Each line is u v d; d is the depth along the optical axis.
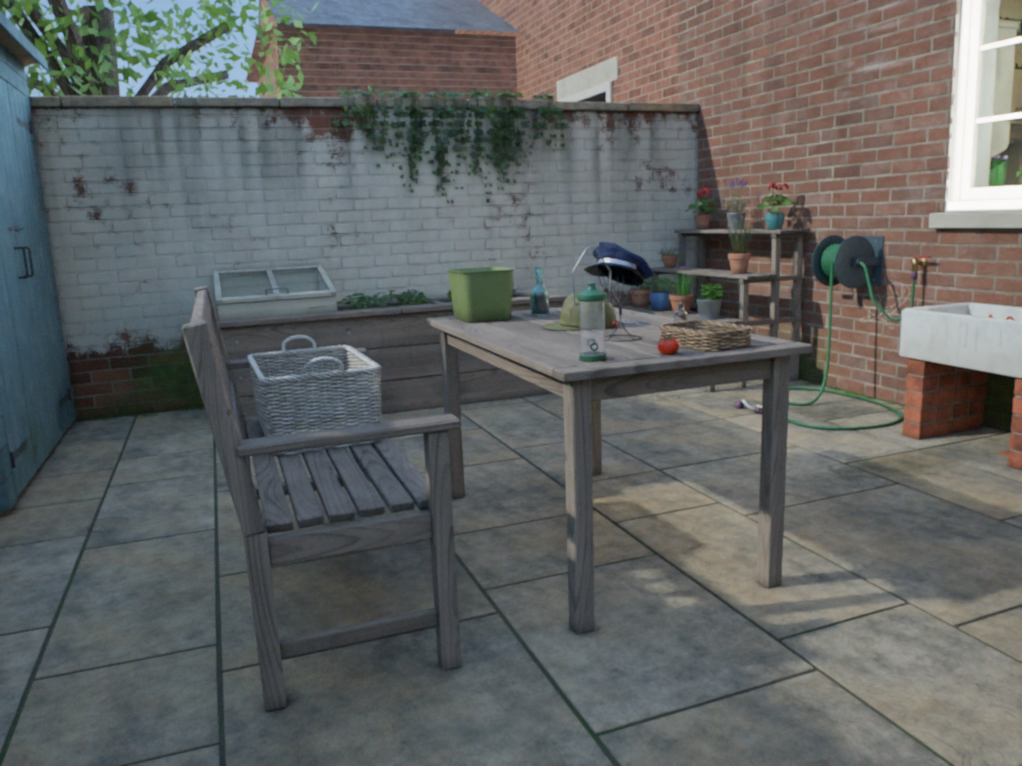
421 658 2.001
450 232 5.353
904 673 1.842
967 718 1.664
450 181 5.252
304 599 2.344
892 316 4.358
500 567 2.515
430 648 2.048
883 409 4.276
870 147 4.369
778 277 4.889
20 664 2.024
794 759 1.568
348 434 1.739
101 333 4.696
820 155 4.741
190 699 1.854
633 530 2.766
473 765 1.594
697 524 2.797
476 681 1.891
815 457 3.496
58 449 4.114
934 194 4.012
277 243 4.964
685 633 2.069
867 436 3.785
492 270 2.841
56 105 4.368
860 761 1.551
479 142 5.267
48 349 4.153
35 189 4.237
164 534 2.892
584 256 5.740
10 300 3.488
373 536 1.821
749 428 4.016
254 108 4.774
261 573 1.730
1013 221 3.572
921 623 2.061
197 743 1.691
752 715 1.715
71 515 3.121
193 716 1.787
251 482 1.689
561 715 1.747
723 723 1.693
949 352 3.461
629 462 3.536
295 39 6.934
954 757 1.547
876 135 4.323
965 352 3.384
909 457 3.439
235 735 1.714
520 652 2.012
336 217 5.068
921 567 2.384
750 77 5.258
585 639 2.061
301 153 4.921
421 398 4.692
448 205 5.313
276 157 4.870
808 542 2.604
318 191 4.996
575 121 5.529
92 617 2.272
